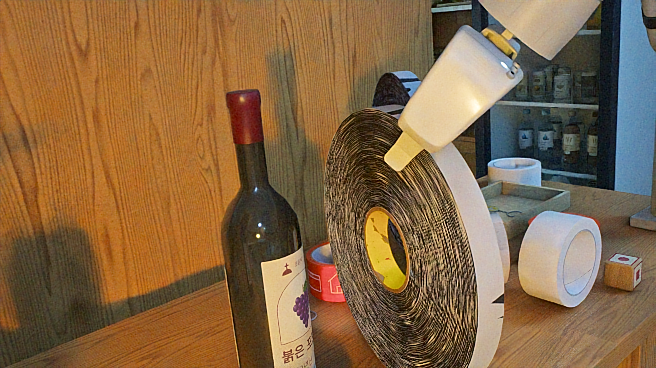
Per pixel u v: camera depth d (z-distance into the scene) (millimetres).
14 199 831
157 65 941
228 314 777
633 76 2138
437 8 2771
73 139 872
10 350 856
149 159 954
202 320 767
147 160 952
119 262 945
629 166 2225
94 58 876
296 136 1143
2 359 850
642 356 728
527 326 681
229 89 1032
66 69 852
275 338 557
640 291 735
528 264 695
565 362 607
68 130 866
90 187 898
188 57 973
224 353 684
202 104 1002
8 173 821
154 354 696
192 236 1025
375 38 1245
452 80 393
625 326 662
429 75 397
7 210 827
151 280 986
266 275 540
